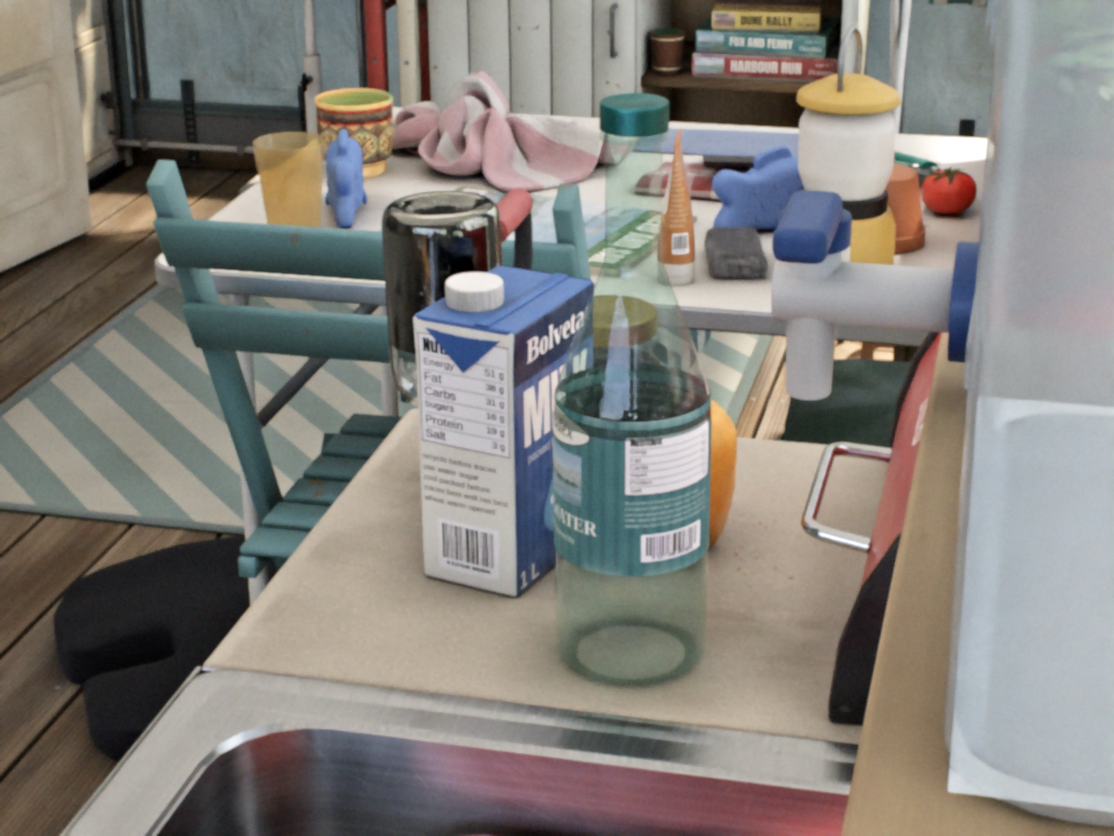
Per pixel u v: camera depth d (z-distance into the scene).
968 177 2.177
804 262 0.657
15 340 3.919
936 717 0.511
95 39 4.826
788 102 4.533
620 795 0.965
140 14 4.899
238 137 4.967
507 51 4.230
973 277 0.676
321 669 1.045
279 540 2.069
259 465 2.156
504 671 1.041
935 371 0.731
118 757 2.525
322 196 2.279
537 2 4.175
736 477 1.258
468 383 1.077
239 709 1.004
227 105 4.936
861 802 0.476
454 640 1.071
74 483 3.296
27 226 4.318
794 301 0.699
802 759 0.958
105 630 2.715
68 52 4.358
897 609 0.564
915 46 4.493
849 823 0.469
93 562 3.049
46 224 4.377
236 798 0.986
